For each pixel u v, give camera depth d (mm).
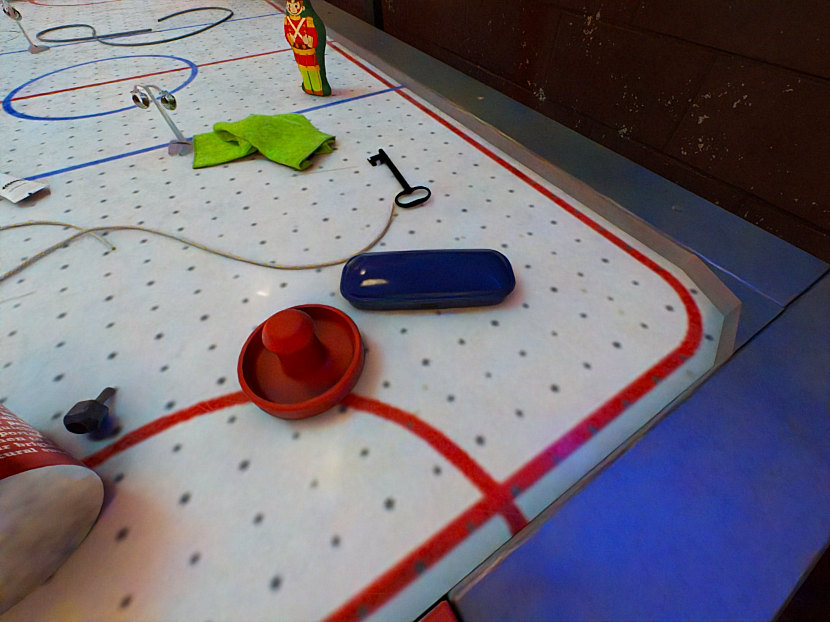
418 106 583
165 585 192
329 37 832
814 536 186
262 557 199
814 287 298
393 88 632
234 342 291
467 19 1140
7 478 160
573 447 236
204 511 214
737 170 700
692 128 735
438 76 609
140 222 392
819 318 276
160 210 406
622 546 184
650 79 763
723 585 173
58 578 194
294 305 316
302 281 334
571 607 169
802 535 186
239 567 196
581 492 200
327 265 347
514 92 1102
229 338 293
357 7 1713
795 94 589
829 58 542
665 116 769
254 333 270
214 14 975
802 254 322
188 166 467
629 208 368
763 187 677
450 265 307
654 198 379
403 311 310
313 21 520
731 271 309
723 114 682
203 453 235
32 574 184
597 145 452
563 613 167
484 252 323
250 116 484
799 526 189
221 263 350
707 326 298
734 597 171
